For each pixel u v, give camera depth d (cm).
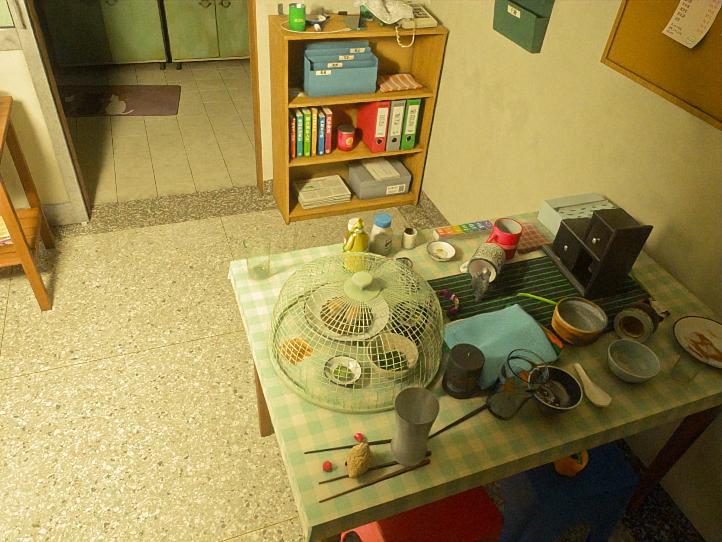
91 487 176.2
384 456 108.9
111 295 241.3
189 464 184.8
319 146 272.3
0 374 205.7
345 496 102.1
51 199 264.4
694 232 154.1
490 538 130.6
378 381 122.8
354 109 292.1
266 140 288.4
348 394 112.7
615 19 164.5
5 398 198.2
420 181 303.6
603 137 179.0
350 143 279.1
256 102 275.6
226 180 318.3
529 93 209.4
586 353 134.4
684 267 159.1
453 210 279.9
